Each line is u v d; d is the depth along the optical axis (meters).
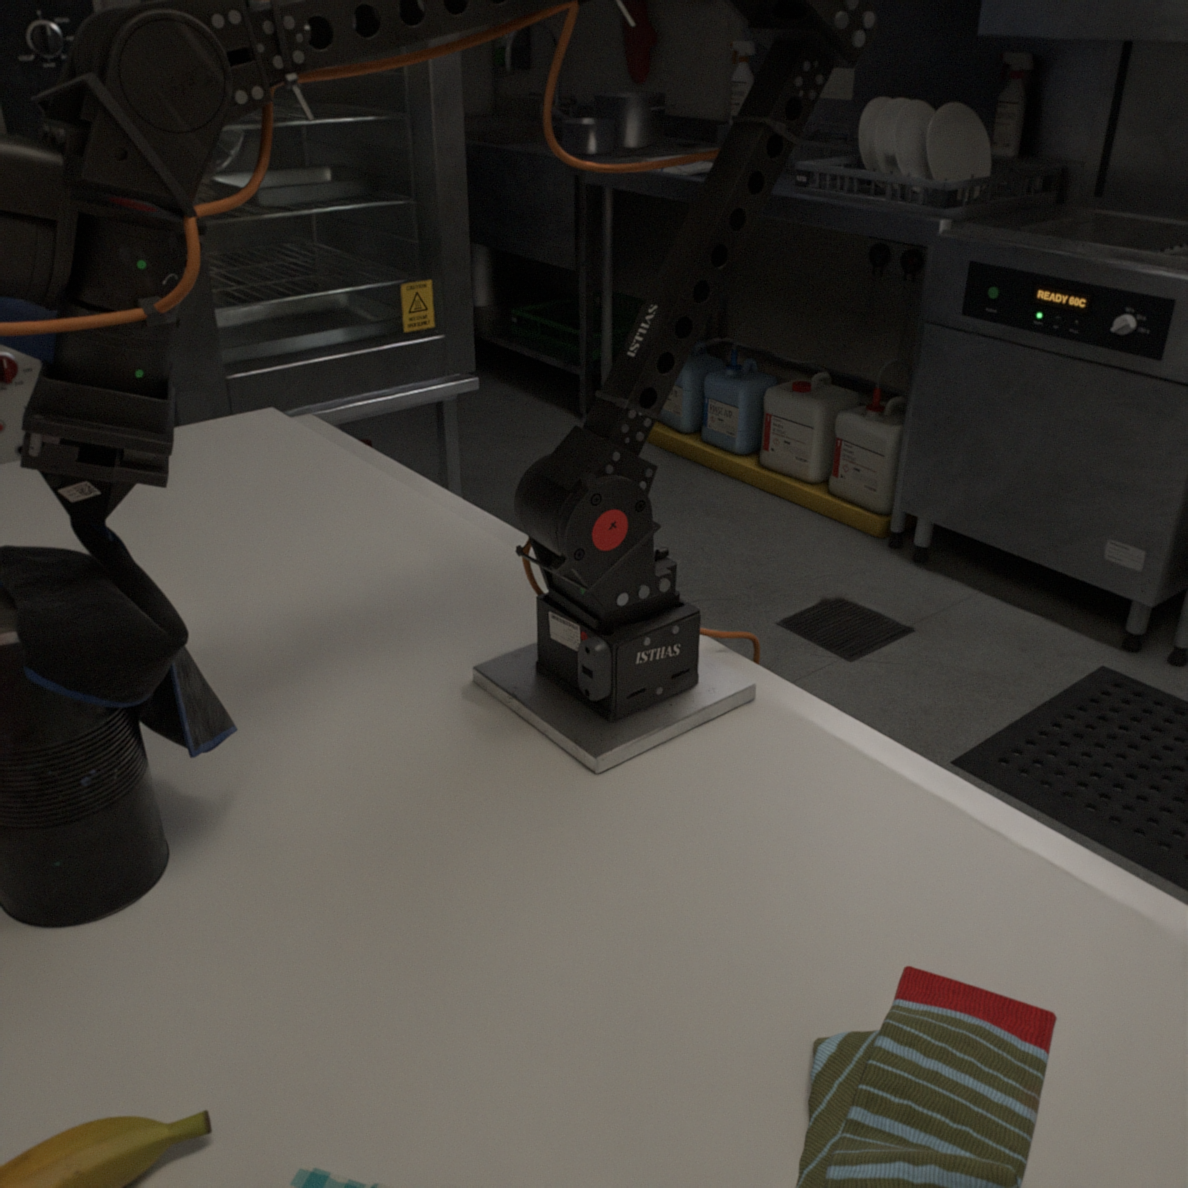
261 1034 0.612
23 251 0.534
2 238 0.527
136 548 1.148
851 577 3.074
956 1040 0.592
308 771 0.819
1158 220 2.906
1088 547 2.689
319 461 1.363
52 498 1.261
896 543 3.227
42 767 0.632
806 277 4.044
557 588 0.874
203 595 1.058
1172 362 2.407
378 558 1.129
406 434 4.067
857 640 2.770
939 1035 0.593
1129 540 2.604
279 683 0.924
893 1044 0.587
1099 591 3.005
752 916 0.691
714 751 0.842
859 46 0.748
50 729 0.624
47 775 0.635
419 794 0.796
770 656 2.706
